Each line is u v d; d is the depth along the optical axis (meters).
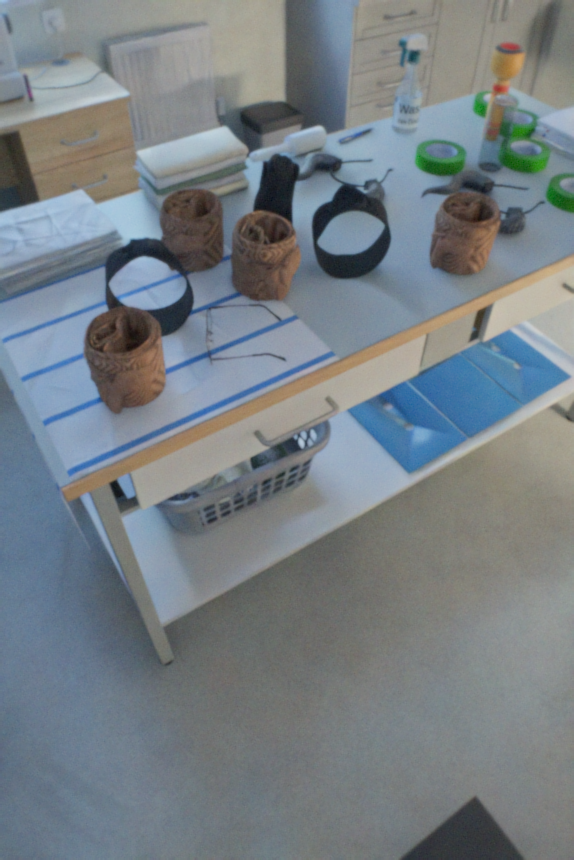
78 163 2.349
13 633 1.729
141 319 1.038
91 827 1.425
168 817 1.441
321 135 1.625
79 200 1.392
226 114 3.175
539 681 1.644
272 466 1.557
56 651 1.698
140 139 2.914
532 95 3.501
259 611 1.776
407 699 1.618
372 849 1.399
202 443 1.110
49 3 2.430
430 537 1.930
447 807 1.454
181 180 1.408
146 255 1.079
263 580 1.838
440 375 2.062
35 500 2.016
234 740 1.554
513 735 1.557
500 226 1.378
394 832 1.421
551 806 1.451
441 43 2.950
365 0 2.548
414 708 1.603
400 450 1.860
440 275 1.302
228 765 1.516
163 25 2.724
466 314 1.264
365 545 1.913
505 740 1.550
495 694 1.624
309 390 1.183
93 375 1.014
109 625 1.747
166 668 1.670
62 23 2.490
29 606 1.782
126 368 0.982
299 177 1.518
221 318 1.211
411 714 1.593
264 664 1.678
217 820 1.438
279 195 1.274
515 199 1.501
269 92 3.224
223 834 1.419
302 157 1.631
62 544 1.913
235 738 1.557
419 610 1.777
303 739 1.555
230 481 1.653
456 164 1.554
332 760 1.523
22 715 1.587
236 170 1.477
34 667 1.669
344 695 1.625
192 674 1.660
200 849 1.399
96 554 1.891
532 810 1.446
